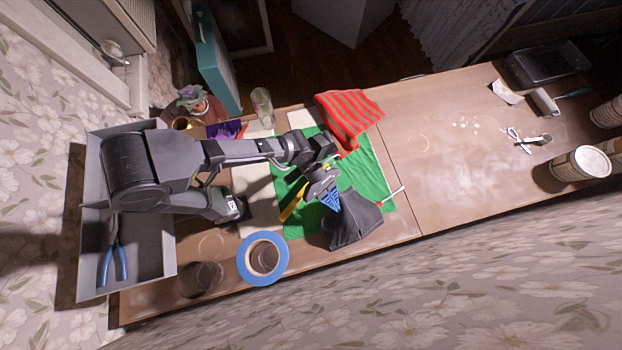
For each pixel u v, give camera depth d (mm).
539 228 488
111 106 797
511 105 797
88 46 840
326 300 403
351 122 741
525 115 784
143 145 268
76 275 539
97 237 529
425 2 1759
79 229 574
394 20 2045
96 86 732
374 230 648
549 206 754
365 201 657
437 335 200
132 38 883
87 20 786
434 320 228
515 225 596
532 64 836
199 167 297
